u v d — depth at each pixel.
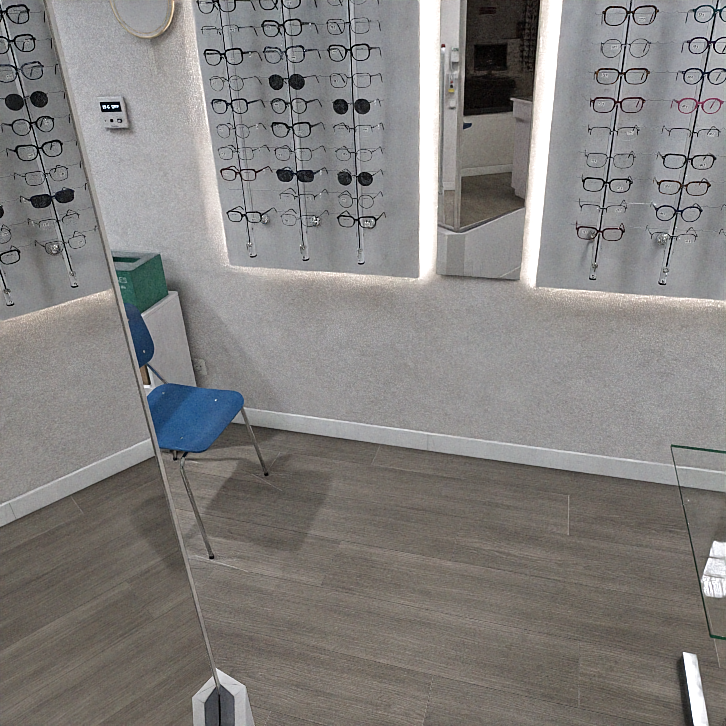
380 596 2.138
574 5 1.805
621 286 2.164
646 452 2.549
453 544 2.336
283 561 2.295
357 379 2.783
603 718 1.730
